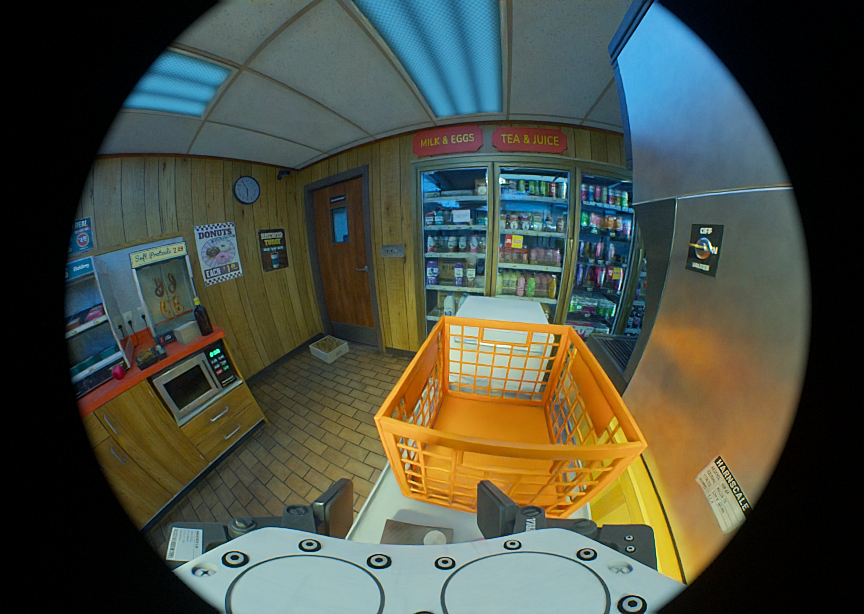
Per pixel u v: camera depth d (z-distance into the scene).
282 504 0.656
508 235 1.512
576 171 1.155
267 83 0.489
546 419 0.465
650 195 0.228
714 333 0.115
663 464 0.141
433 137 1.373
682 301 0.177
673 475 0.114
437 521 0.257
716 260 0.111
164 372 0.500
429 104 1.013
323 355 2.078
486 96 0.897
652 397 0.214
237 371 0.968
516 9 0.259
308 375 1.845
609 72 0.426
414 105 1.027
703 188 0.111
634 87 0.160
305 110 0.845
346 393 1.655
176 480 0.359
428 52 0.542
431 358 0.413
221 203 1.097
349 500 0.074
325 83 0.655
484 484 0.085
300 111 0.838
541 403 0.508
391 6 0.267
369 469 1.000
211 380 0.782
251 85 0.447
